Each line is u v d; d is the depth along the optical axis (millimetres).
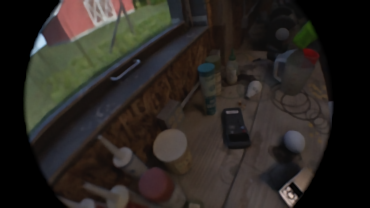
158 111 510
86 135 301
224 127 544
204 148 501
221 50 801
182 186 424
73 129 328
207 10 638
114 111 342
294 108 521
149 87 442
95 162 337
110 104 366
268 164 405
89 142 301
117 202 236
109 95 401
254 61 807
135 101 407
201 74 455
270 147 441
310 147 396
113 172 394
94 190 195
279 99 573
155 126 516
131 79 439
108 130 352
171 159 360
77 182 301
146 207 301
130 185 461
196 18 671
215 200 373
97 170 346
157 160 510
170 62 481
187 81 638
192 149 509
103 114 342
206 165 455
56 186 254
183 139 397
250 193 362
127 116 395
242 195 364
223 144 494
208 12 651
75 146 283
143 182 269
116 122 368
